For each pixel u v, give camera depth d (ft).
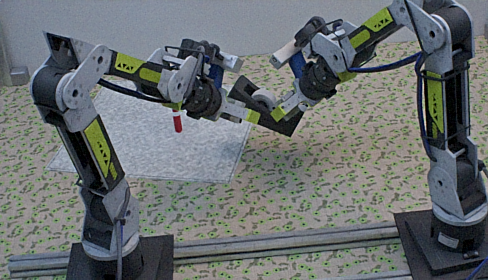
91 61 3.697
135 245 4.314
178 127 5.816
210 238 4.886
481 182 4.292
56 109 3.664
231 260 4.710
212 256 4.692
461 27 3.823
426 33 3.878
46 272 4.696
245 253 4.692
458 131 4.249
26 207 5.275
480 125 5.652
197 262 4.707
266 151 5.594
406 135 5.622
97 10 6.454
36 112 6.274
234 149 5.622
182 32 6.611
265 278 4.564
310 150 5.563
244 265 4.667
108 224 4.271
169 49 6.693
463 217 4.213
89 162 4.159
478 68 6.310
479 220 4.253
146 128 5.932
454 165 4.130
